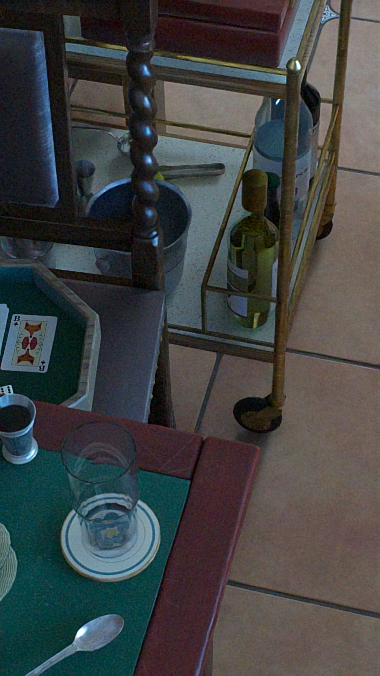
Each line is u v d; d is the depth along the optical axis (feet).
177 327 6.470
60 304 5.462
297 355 7.291
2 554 3.823
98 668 3.624
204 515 3.915
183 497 3.957
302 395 7.123
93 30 5.292
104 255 6.446
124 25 4.747
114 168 7.296
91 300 5.554
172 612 3.722
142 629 3.693
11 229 5.614
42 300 5.517
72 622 3.712
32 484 3.998
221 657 6.196
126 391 5.276
